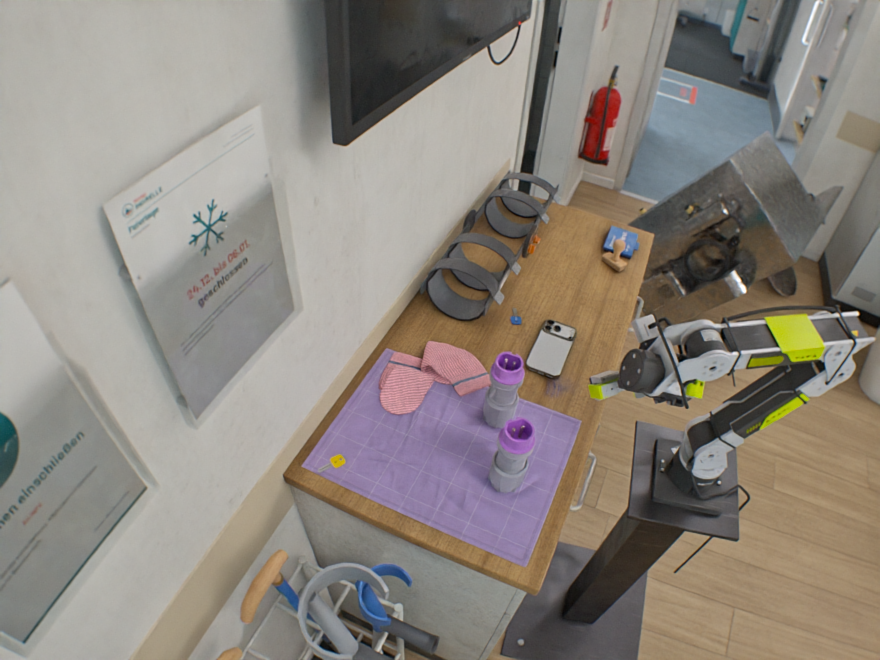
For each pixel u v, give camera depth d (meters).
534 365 1.128
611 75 2.624
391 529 0.892
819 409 2.242
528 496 0.937
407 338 1.177
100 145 0.404
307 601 0.578
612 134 2.825
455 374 1.105
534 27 1.397
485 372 1.118
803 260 3.035
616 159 3.250
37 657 0.487
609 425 2.149
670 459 1.039
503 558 0.858
